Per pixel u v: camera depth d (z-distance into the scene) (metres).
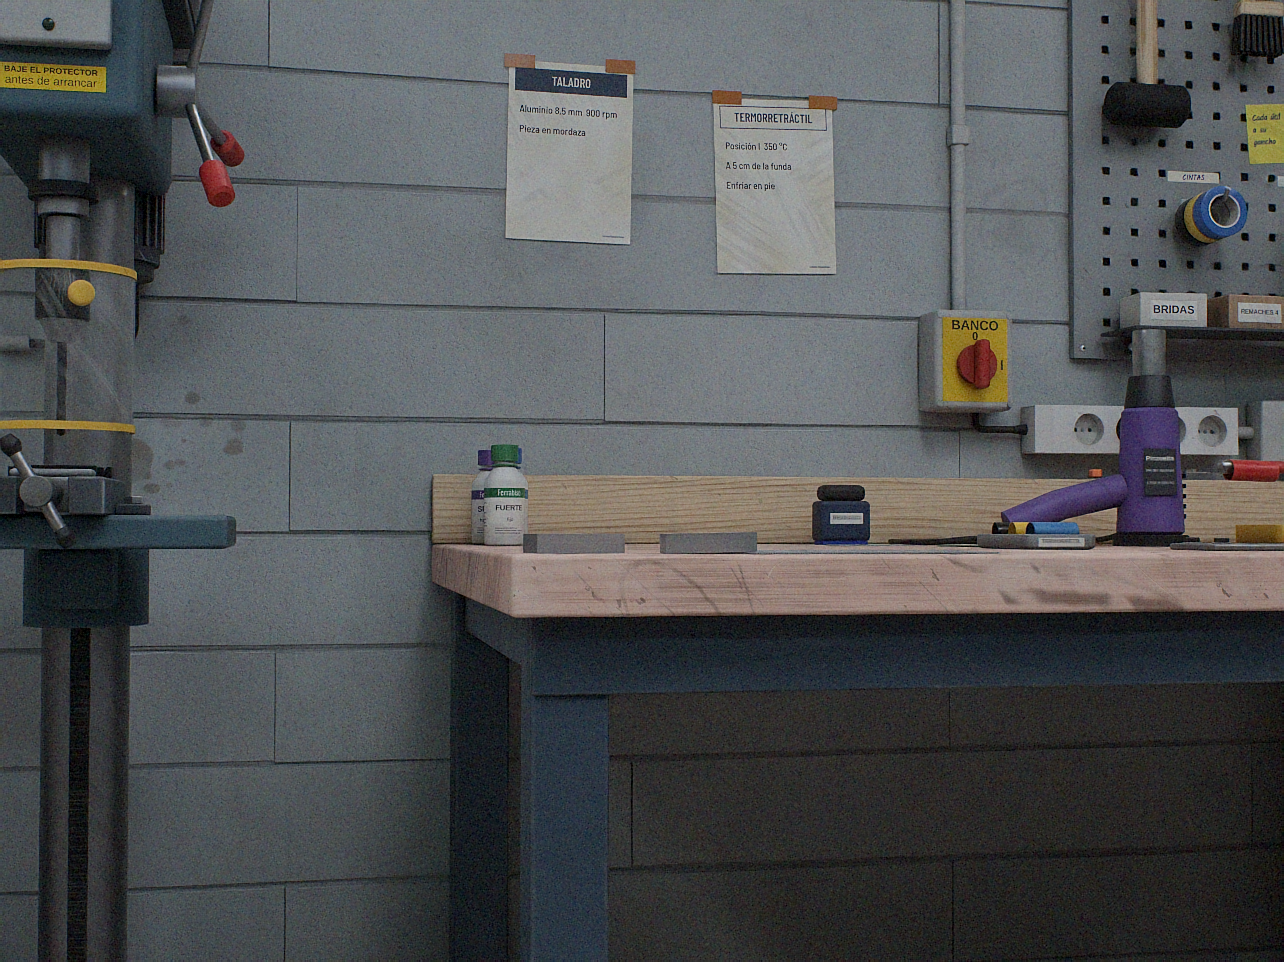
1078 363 2.118
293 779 1.915
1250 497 2.139
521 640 1.310
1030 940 2.084
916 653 1.312
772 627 1.290
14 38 1.432
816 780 2.036
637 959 1.987
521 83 1.985
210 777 1.897
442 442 1.958
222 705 1.901
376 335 1.946
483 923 1.862
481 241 1.973
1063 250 2.119
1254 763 2.152
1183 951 2.128
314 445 1.929
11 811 1.854
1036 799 2.092
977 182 2.099
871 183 2.071
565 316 1.990
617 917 1.983
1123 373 2.130
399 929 1.933
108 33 1.447
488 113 1.978
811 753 2.038
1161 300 2.034
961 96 2.075
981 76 2.103
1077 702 2.106
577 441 1.989
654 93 2.023
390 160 1.954
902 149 2.080
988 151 2.103
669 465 2.011
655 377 2.010
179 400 1.900
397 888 1.933
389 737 1.936
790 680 1.292
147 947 1.877
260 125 1.926
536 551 1.288
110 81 1.464
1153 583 1.316
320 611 1.925
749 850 2.017
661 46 2.023
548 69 1.992
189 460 1.902
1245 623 1.369
